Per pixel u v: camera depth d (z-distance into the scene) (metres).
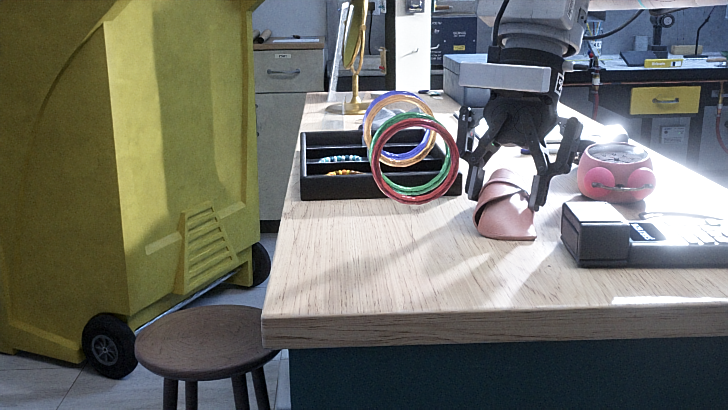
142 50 2.236
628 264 0.712
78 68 2.125
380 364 0.647
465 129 0.867
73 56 2.114
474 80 0.795
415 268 0.709
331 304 0.633
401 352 0.645
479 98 1.590
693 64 3.400
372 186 0.935
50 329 2.445
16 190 2.319
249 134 2.789
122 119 2.161
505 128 0.845
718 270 0.695
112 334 2.286
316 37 3.714
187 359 1.490
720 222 0.758
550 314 0.624
